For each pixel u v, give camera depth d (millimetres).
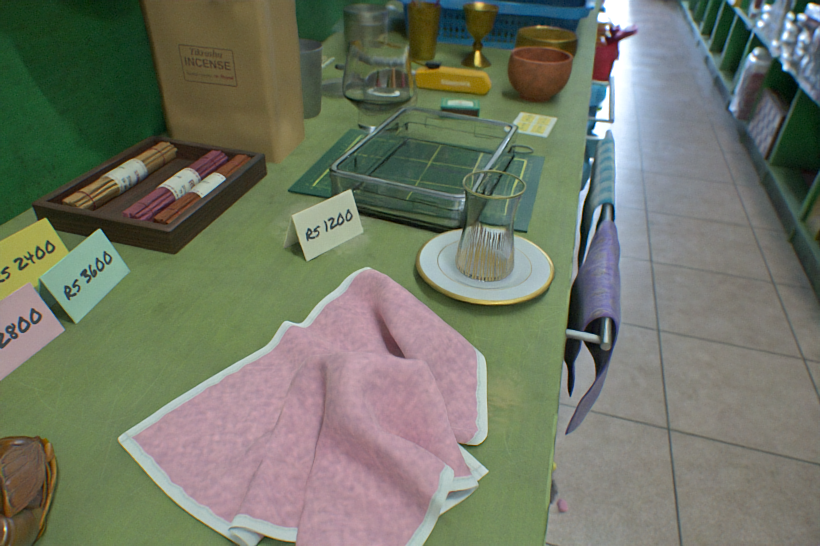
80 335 402
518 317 435
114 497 303
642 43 4082
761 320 1573
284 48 622
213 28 568
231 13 555
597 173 684
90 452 325
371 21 965
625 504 1100
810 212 1829
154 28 583
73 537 285
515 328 425
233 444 329
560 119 786
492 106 819
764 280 1730
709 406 1311
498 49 1077
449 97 844
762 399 1335
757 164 2378
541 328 426
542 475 323
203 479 309
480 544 289
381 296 406
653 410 1294
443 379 359
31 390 360
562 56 846
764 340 1505
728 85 3055
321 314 419
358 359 311
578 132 749
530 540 291
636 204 2098
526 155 675
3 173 512
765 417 1291
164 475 312
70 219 498
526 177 627
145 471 316
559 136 735
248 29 560
